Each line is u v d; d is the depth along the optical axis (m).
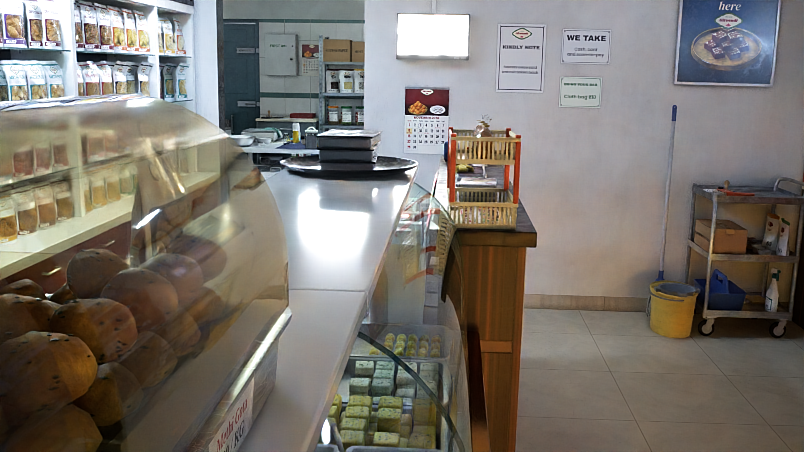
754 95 4.836
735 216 4.990
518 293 2.198
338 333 0.747
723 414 3.597
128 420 0.412
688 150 4.929
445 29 4.806
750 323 4.947
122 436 0.402
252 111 9.297
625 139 4.941
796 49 4.766
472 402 1.735
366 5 4.883
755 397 3.793
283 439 0.530
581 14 4.810
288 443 0.524
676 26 4.787
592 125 4.937
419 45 4.835
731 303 4.678
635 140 4.938
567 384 3.931
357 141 1.850
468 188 2.433
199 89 5.052
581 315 5.065
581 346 4.486
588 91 4.893
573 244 5.094
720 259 4.566
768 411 3.632
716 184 4.959
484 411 1.689
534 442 3.303
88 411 0.400
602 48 4.837
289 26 9.007
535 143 4.983
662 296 4.637
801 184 4.636
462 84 4.940
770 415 3.589
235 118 9.323
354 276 0.955
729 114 4.869
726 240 4.600
